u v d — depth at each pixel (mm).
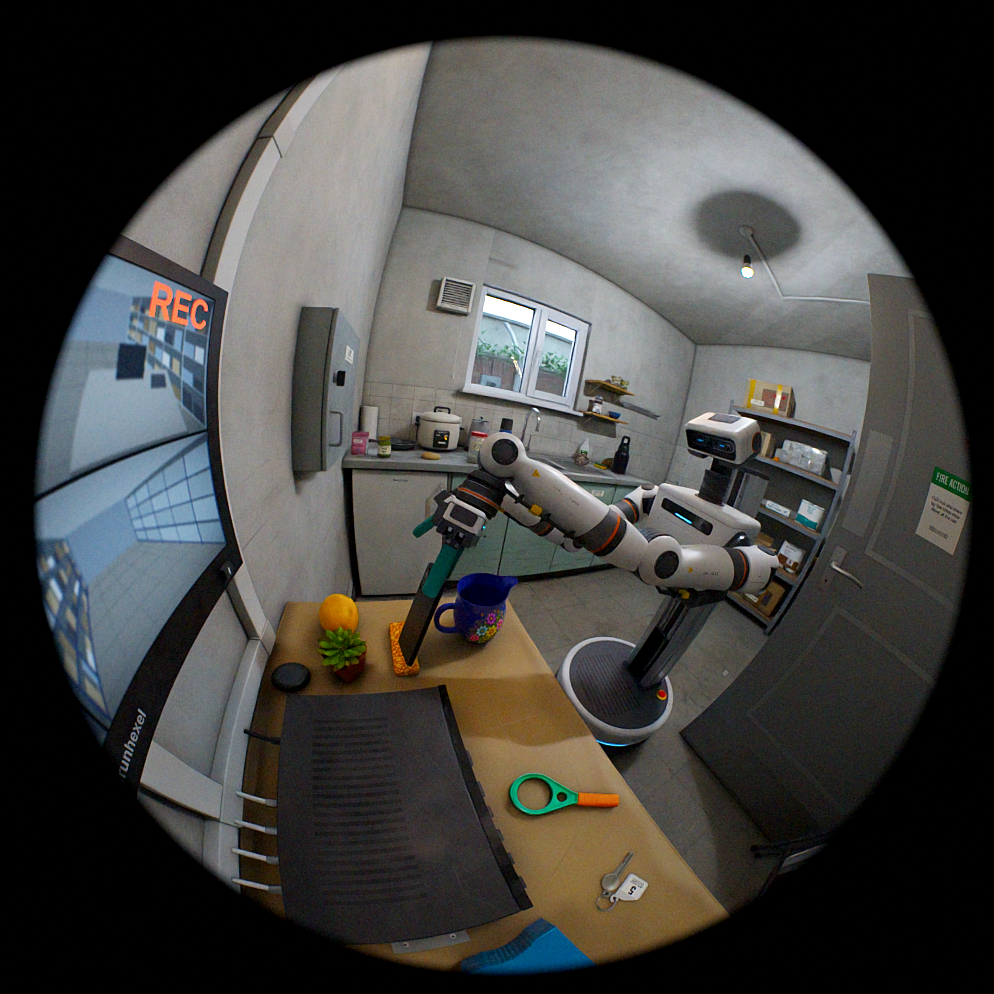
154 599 72
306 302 387
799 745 328
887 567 243
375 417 1520
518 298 1645
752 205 409
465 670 410
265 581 356
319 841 89
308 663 331
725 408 2199
